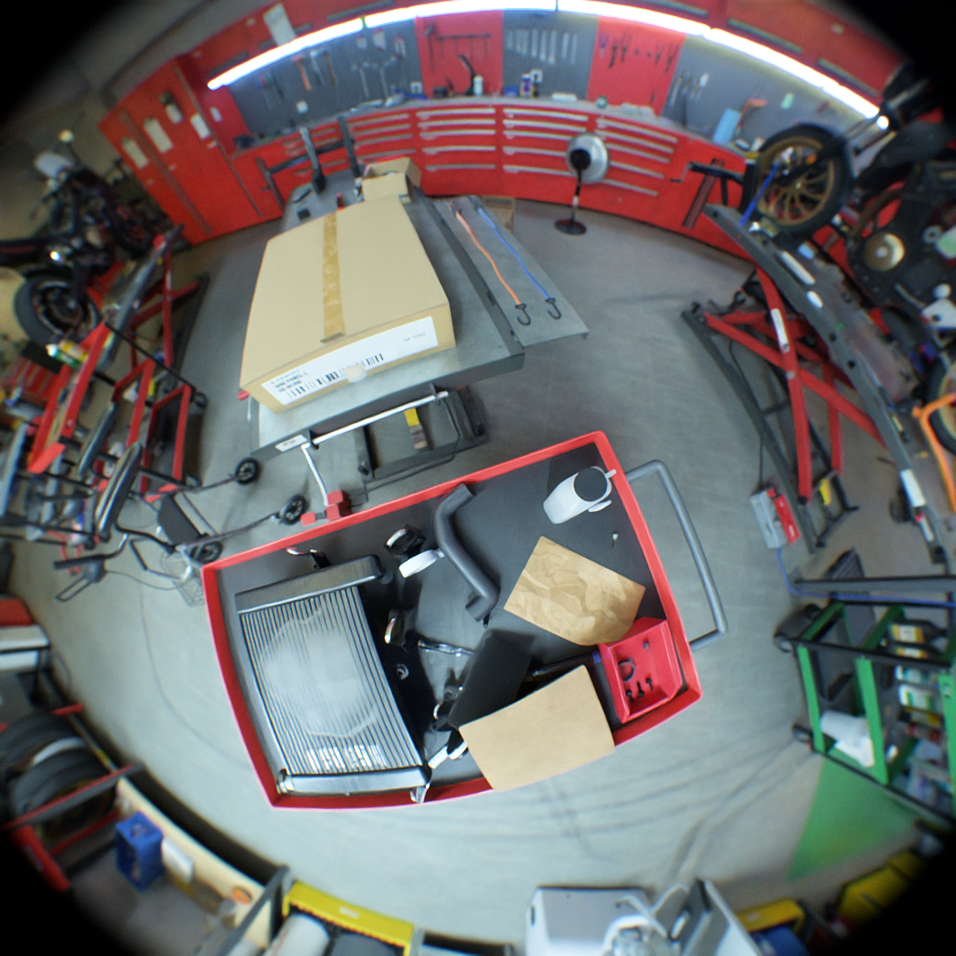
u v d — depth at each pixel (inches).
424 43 40.46
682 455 53.55
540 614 17.74
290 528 51.93
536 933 18.13
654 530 49.37
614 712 15.33
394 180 34.72
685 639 15.40
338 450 56.55
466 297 30.24
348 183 46.36
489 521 19.82
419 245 25.49
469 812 34.17
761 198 33.73
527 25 33.78
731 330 54.52
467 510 20.10
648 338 63.01
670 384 58.79
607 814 32.31
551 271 71.12
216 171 66.10
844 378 38.12
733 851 24.10
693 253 76.77
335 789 11.07
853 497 47.55
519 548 19.19
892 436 22.56
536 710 13.58
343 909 22.65
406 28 35.71
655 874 25.15
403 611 16.03
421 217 37.34
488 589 17.20
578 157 54.36
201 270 91.43
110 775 24.14
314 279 24.89
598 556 18.78
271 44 30.90
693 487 51.42
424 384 27.05
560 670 15.81
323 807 12.23
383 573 16.25
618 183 68.89
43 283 24.13
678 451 53.85
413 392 27.60
